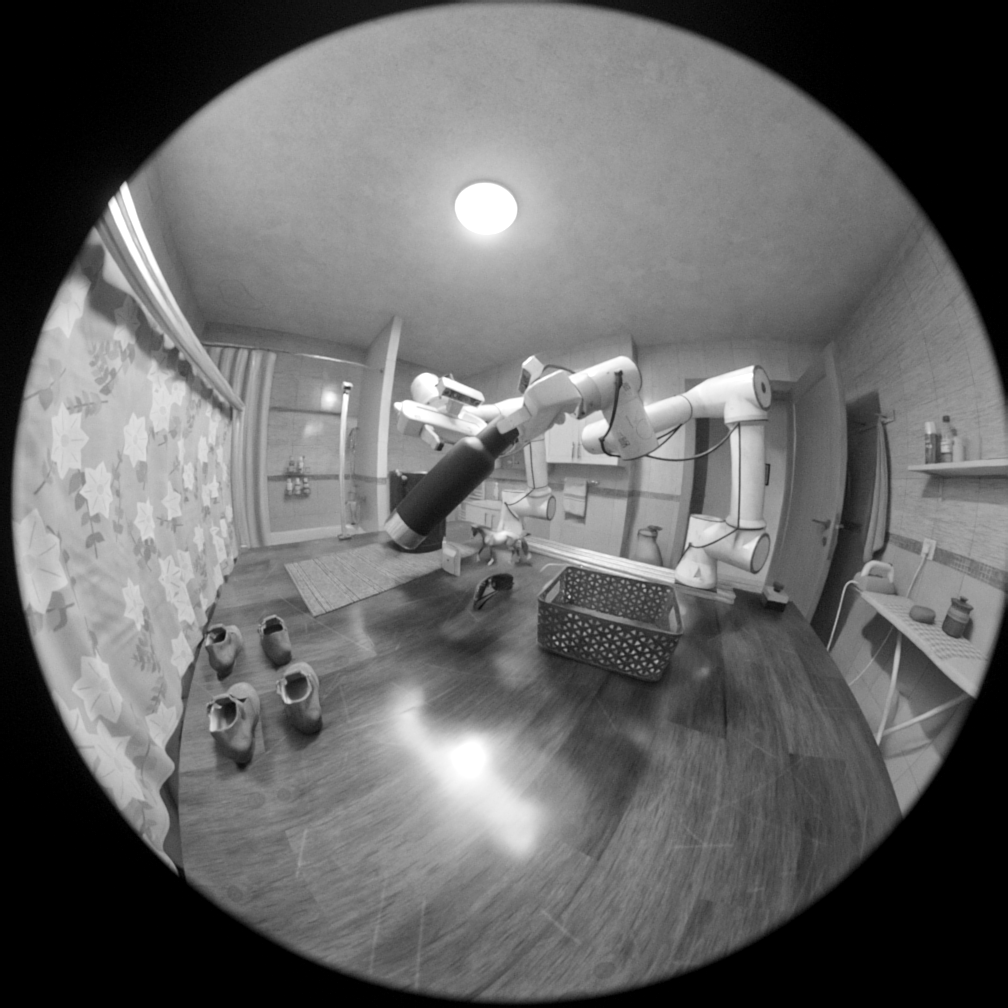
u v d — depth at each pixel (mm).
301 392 1660
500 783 163
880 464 398
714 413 496
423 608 524
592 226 721
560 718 259
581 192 533
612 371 349
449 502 344
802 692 173
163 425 146
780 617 399
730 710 210
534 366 332
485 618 512
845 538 721
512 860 76
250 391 910
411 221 688
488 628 475
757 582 2104
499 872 63
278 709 174
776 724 148
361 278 1040
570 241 846
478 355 2404
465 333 1928
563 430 1883
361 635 387
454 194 564
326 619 405
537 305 1480
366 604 497
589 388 345
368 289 1166
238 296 726
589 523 2094
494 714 265
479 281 1227
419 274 1111
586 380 346
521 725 248
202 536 309
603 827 104
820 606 843
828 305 462
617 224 675
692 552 613
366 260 895
